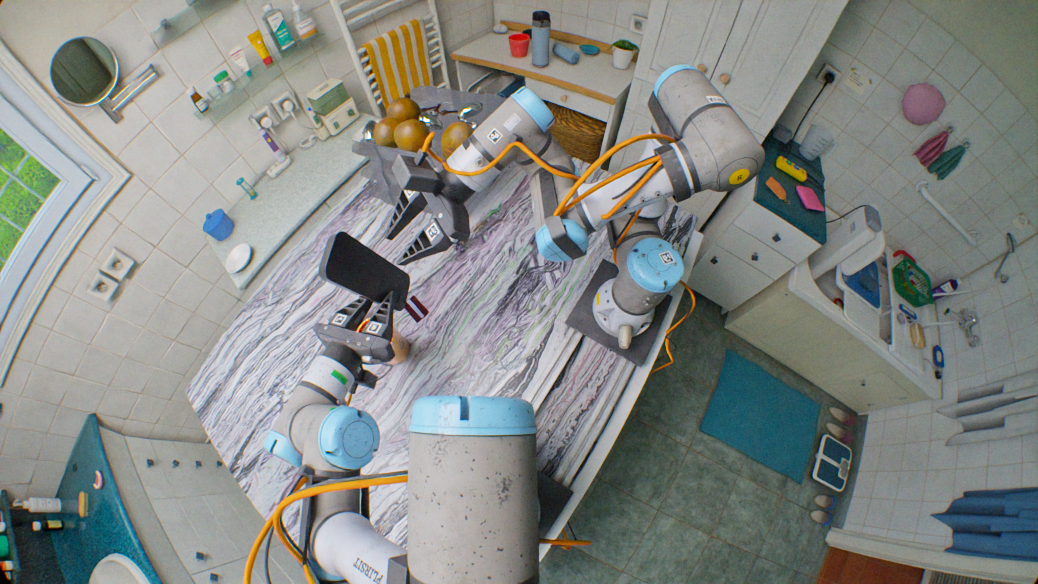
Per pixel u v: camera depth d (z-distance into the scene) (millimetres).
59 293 364
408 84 1222
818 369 1240
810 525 994
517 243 741
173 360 828
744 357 1442
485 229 761
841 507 973
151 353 727
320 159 946
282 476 492
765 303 1195
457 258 725
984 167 460
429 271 710
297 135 978
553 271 706
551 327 647
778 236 942
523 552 121
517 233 754
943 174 618
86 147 336
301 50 792
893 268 973
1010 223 439
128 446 607
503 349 627
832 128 927
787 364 1381
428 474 130
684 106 290
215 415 537
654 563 1023
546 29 1066
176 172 628
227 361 601
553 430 554
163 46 408
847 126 869
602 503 1168
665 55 925
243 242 792
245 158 835
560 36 1384
